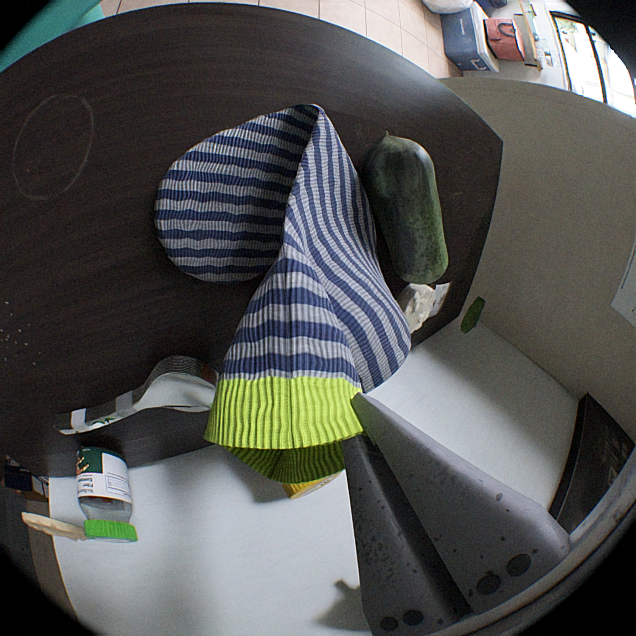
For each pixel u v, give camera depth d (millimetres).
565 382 262
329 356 76
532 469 162
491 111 267
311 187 104
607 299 162
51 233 67
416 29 622
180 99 75
